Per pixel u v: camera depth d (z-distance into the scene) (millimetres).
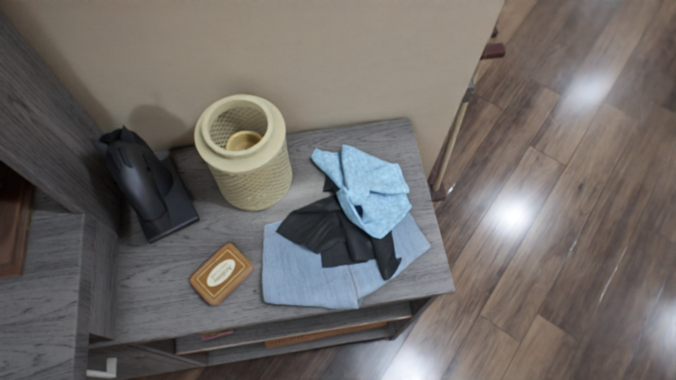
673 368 1706
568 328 1761
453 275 1840
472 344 1732
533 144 2094
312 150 1035
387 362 1703
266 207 959
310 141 1045
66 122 791
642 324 1770
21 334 725
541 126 2135
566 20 2406
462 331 1752
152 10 697
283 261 923
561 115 2161
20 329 728
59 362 708
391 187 960
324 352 1714
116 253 921
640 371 1700
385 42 841
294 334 1216
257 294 901
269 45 802
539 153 2075
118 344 863
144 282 908
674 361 1716
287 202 983
